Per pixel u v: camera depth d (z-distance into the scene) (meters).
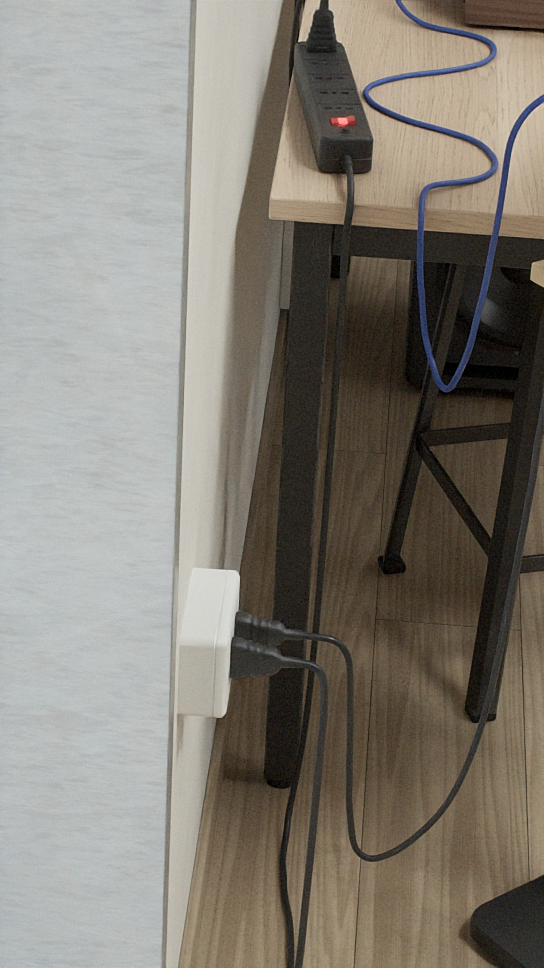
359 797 2.839
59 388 1.944
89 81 1.812
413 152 2.563
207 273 2.143
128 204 1.859
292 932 2.616
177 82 1.807
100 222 1.868
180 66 1.800
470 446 3.584
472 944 2.623
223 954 2.591
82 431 1.962
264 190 3.027
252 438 3.204
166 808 2.148
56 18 1.789
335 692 3.021
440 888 2.702
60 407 1.952
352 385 3.735
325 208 2.445
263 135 2.904
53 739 2.118
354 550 3.315
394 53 2.822
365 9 2.951
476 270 3.615
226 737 2.871
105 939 2.228
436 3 2.982
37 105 1.824
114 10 1.783
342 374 3.765
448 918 2.659
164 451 1.966
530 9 2.888
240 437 2.902
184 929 2.518
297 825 2.788
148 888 2.194
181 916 2.467
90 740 2.116
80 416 1.955
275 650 2.182
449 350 3.656
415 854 2.752
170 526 2.001
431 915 2.662
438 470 3.087
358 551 3.314
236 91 2.348
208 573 2.234
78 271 1.891
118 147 1.836
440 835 2.784
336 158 2.493
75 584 2.036
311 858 2.285
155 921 2.213
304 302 2.527
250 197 2.728
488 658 2.945
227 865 2.720
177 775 2.248
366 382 3.745
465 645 3.126
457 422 3.646
